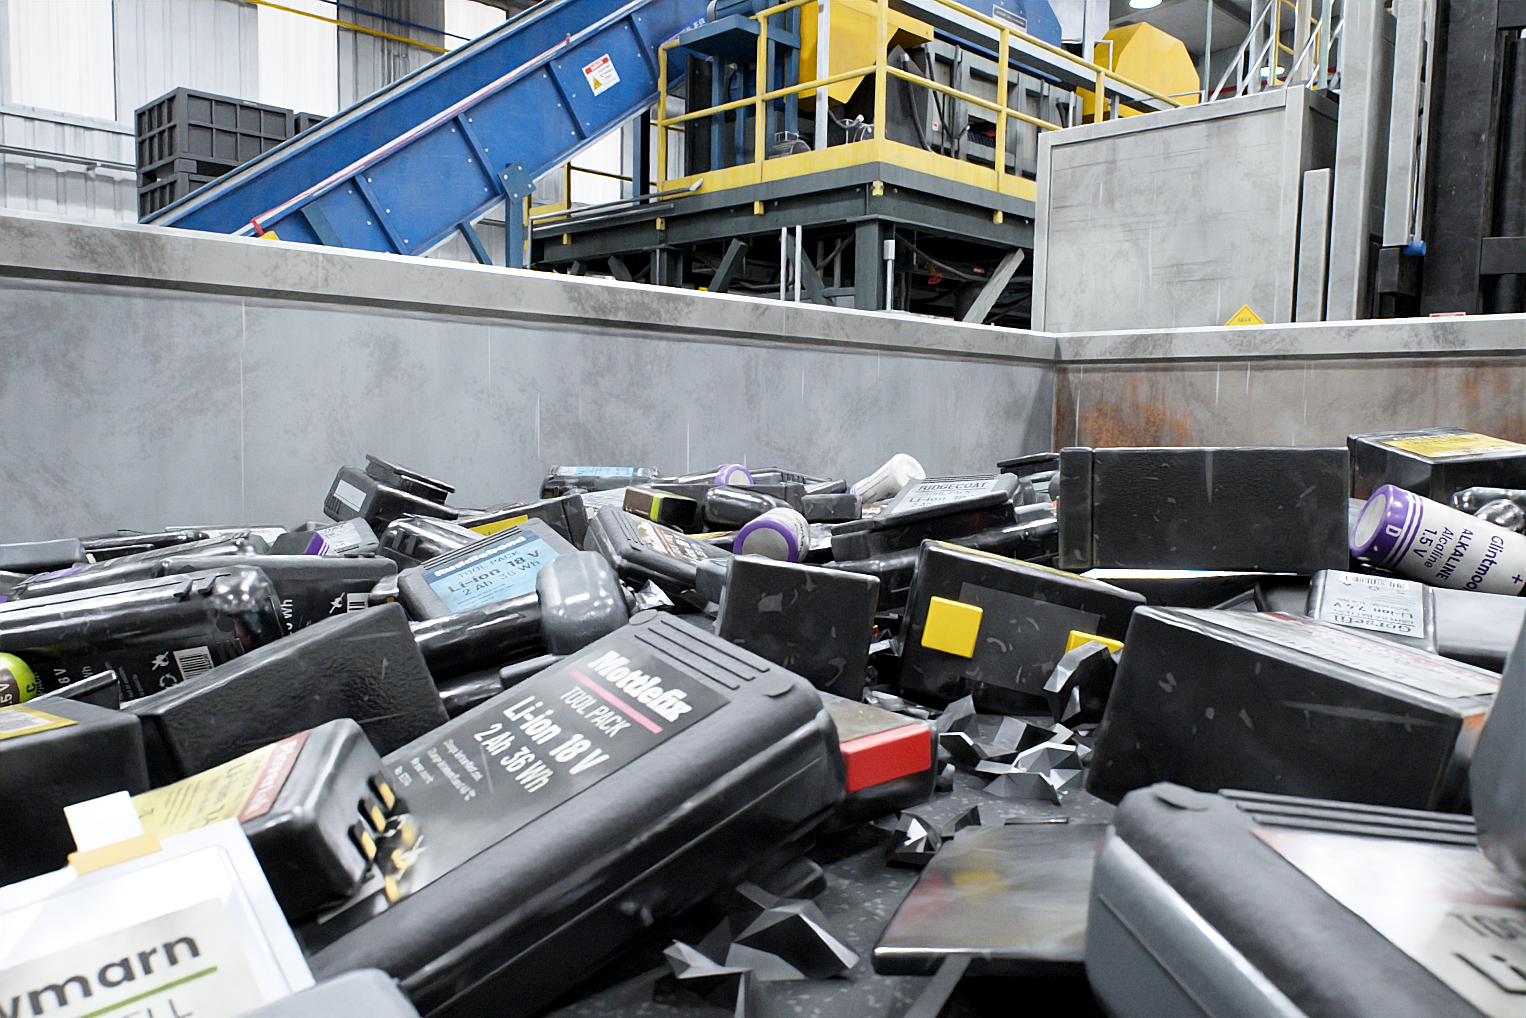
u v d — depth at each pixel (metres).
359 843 0.197
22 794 0.235
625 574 0.541
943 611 0.358
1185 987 0.123
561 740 0.222
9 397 1.025
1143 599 0.358
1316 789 0.234
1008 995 0.197
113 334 1.079
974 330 2.020
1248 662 0.245
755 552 0.589
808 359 1.746
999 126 7.310
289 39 15.470
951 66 8.572
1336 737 0.232
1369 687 0.229
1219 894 0.123
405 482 0.981
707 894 0.208
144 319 1.097
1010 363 2.125
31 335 1.033
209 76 14.689
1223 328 1.990
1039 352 2.171
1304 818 0.142
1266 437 1.954
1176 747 0.254
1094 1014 0.191
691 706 0.219
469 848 0.196
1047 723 0.354
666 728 0.214
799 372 1.735
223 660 0.443
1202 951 0.122
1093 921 0.142
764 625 0.350
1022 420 2.167
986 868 0.216
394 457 1.286
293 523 1.211
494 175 6.972
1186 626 0.255
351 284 1.226
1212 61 22.215
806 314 1.719
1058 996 0.197
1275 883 0.121
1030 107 9.345
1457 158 3.162
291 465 1.205
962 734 0.310
